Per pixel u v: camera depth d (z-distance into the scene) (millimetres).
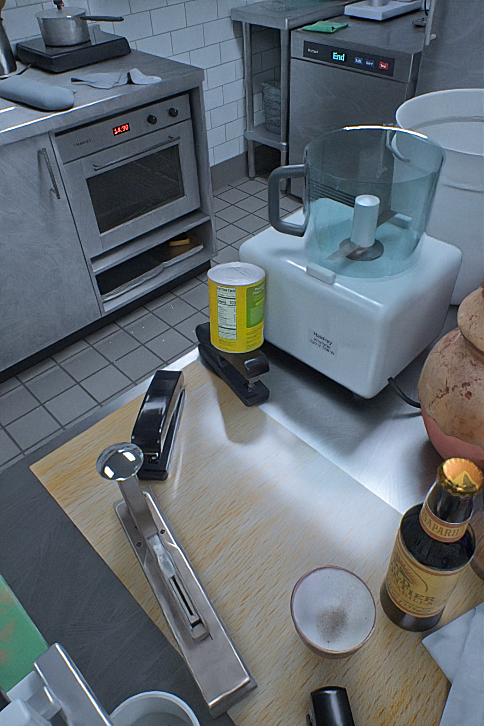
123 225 2110
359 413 728
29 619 535
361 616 505
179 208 2266
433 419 593
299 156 2820
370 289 648
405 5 2551
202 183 2276
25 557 595
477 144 931
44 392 2037
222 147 3098
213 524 612
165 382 706
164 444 683
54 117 1649
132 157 1987
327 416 726
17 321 1928
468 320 530
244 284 669
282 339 778
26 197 1730
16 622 533
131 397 766
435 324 757
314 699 439
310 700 444
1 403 2004
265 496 636
